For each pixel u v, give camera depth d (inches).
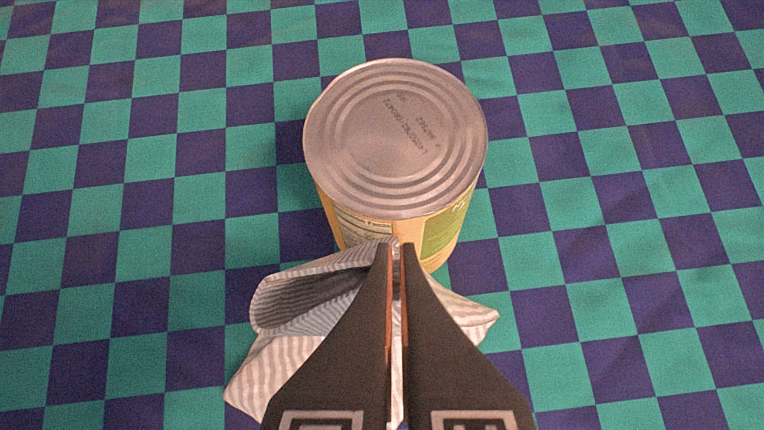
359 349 3.88
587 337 10.54
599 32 13.52
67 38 13.93
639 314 10.69
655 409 9.98
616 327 10.60
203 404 10.24
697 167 11.95
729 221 11.42
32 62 13.65
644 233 11.36
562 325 10.65
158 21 14.07
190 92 13.14
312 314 6.72
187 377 10.45
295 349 10.19
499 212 11.65
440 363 3.67
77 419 10.20
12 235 11.75
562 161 12.10
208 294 11.10
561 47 13.36
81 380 10.48
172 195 12.03
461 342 3.96
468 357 3.75
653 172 11.93
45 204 12.03
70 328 10.90
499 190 11.86
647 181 11.84
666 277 10.97
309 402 3.26
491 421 3.06
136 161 12.41
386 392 3.99
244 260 11.37
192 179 12.18
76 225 11.81
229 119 12.79
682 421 9.89
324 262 6.94
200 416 10.16
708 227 11.38
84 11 14.29
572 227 11.46
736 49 13.20
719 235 11.30
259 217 11.76
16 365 10.63
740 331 10.50
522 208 11.67
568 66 13.13
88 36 13.94
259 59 13.48
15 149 12.63
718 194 11.67
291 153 12.37
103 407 10.27
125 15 14.19
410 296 4.80
